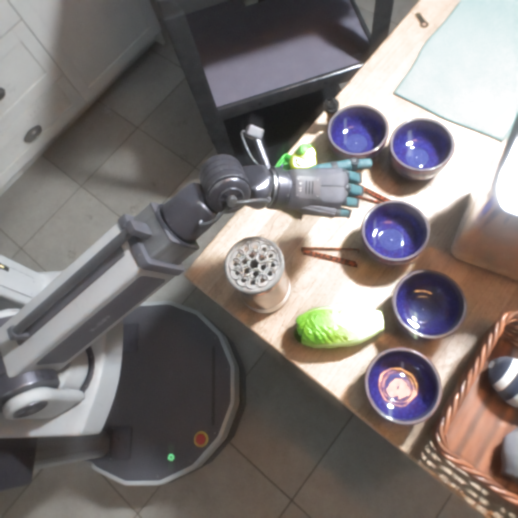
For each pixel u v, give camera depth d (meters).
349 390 0.774
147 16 2.114
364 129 0.913
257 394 1.663
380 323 0.755
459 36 0.990
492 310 0.786
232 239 0.902
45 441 1.100
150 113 2.185
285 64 1.327
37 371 0.730
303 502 1.521
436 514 1.457
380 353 0.714
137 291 0.675
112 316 0.704
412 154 0.880
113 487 1.623
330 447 1.569
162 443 1.409
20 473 0.942
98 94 2.250
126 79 2.281
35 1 1.680
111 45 2.058
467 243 0.747
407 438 0.736
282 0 1.416
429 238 0.846
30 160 2.158
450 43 0.987
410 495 1.485
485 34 0.982
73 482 1.647
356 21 1.346
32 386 0.724
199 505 1.562
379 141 0.891
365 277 0.838
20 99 1.851
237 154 1.805
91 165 2.127
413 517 1.463
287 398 1.644
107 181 2.083
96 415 0.886
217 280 0.877
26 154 2.027
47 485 1.656
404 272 0.831
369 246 0.777
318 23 1.364
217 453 1.535
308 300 0.838
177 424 1.422
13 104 1.844
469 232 0.719
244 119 1.858
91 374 0.879
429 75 0.966
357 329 0.741
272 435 1.608
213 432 1.399
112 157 2.127
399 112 0.949
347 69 1.282
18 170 2.043
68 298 0.671
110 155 2.133
